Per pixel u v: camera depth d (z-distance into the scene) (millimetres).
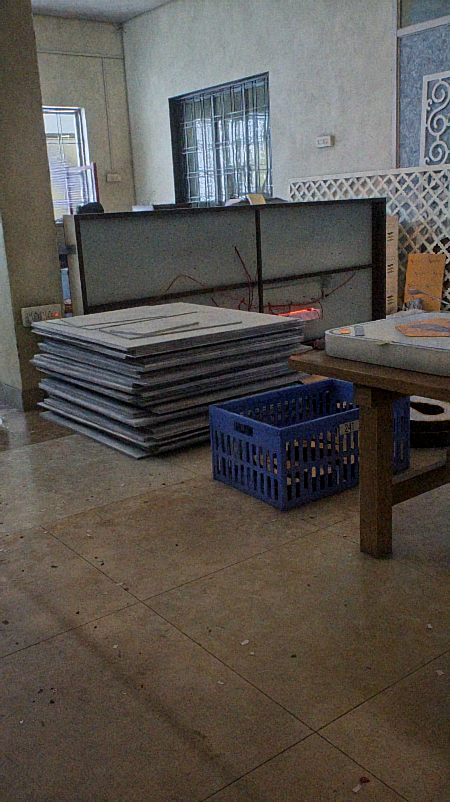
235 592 1801
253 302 4496
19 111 3312
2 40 3215
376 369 1810
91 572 1940
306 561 1936
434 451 2709
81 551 2063
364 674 1464
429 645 1547
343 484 2385
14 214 3378
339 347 1942
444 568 1861
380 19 5897
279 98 6972
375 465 1865
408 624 1627
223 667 1511
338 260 4967
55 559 2024
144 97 8761
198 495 2417
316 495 2324
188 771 1238
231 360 2935
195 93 8119
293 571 1887
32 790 1215
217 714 1372
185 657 1552
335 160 6565
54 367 3197
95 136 8896
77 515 2311
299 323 3094
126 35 8809
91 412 3126
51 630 1680
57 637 1651
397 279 6052
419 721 1325
